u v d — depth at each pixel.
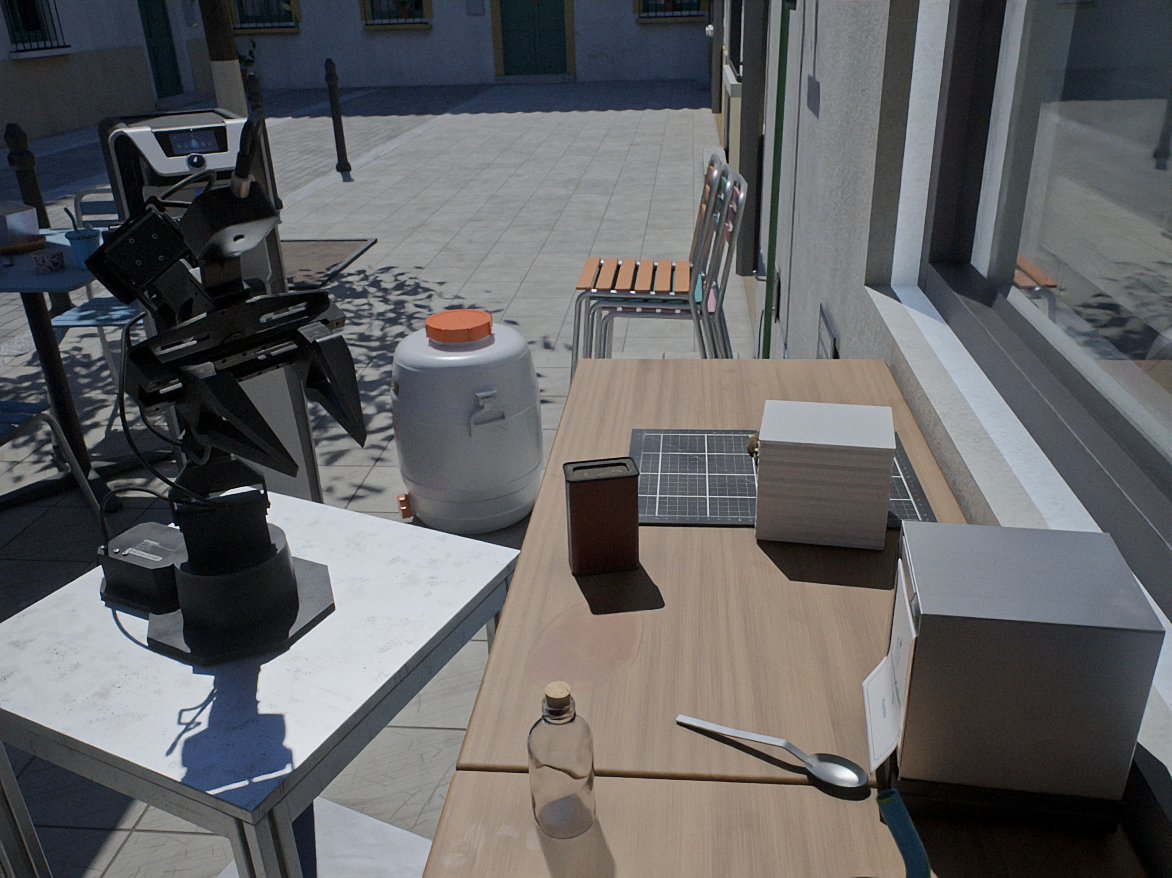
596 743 0.673
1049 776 0.572
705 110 11.871
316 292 0.693
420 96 14.595
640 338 4.277
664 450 1.085
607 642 0.775
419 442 2.628
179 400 0.631
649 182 7.652
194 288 0.644
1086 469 0.880
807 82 2.331
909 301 1.463
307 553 1.257
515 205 6.996
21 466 3.276
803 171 2.392
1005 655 0.543
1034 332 1.171
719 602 0.821
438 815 1.832
